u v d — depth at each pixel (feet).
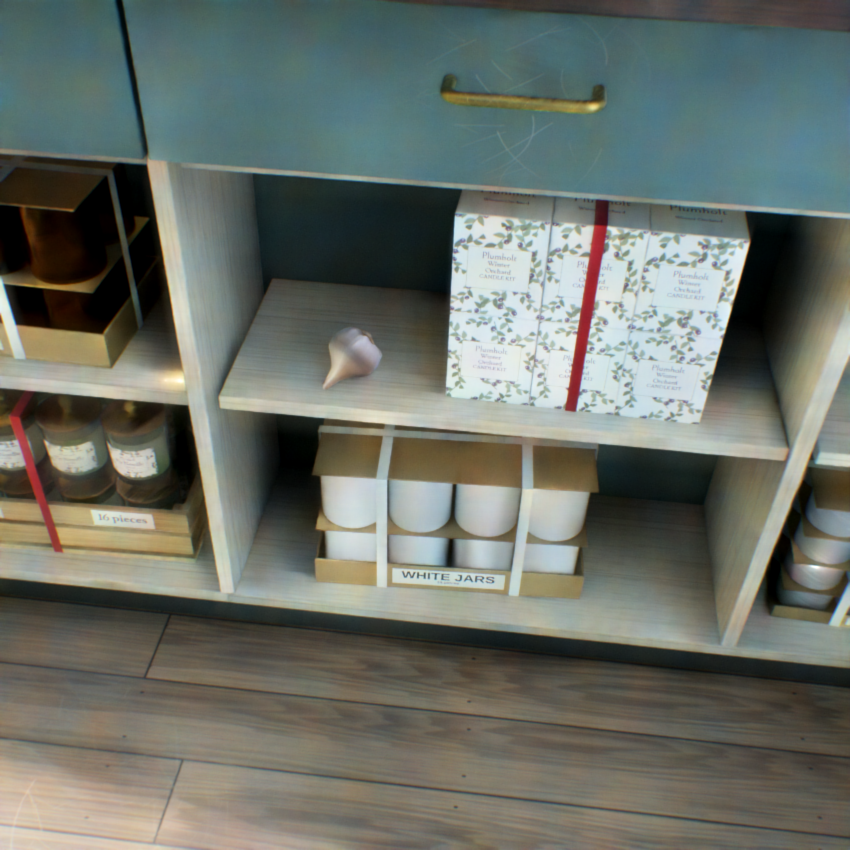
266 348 3.657
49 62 2.597
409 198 3.719
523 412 3.415
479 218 2.990
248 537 4.237
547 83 2.486
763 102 2.457
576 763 3.992
